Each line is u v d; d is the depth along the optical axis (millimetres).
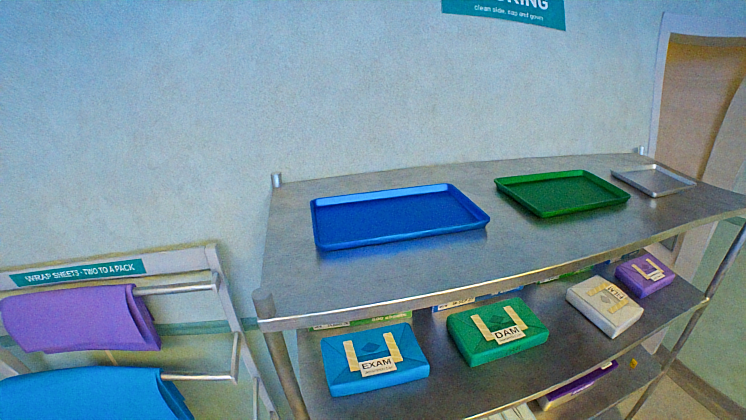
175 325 931
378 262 500
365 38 742
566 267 473
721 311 1478
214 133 753
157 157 737
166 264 786
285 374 440
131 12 566
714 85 1385
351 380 658
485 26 780
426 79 812
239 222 857
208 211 826
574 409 890
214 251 794
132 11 566
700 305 754
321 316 409
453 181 779
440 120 863
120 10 557
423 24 752
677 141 1678
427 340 805
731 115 1308
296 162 829
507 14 770
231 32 665
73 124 627
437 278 459
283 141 801
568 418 864
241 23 662
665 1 829
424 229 547
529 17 782
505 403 615
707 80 1412
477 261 490
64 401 656
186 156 757
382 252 524
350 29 726
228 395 1106
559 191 703
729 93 1332
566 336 762
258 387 970
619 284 911
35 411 648
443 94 836
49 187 667
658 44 887
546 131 941
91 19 548
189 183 785
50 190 670
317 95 775
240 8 645
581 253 487
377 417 615
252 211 854
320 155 835
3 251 700
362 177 825
